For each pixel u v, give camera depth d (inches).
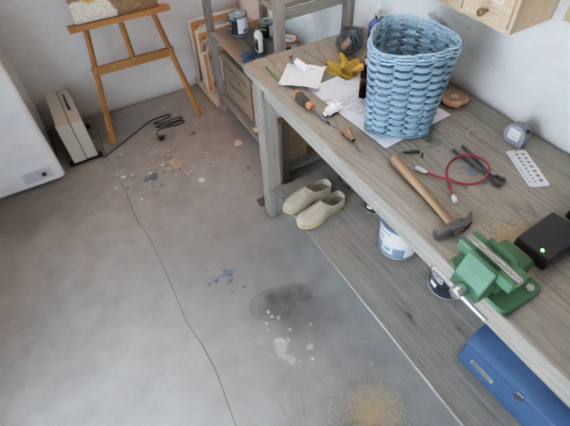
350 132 53.81
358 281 70.41
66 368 70.71
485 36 55.47
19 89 87.61
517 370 53.52
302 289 79.57
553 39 48.28
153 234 89.23
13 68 94.37
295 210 79.81
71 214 93.52
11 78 83.28
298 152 95.14
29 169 94.12
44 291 80.63
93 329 75.20
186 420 64.88
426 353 62.09
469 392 58.39
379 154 52.31
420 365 60.94
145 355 71.80
